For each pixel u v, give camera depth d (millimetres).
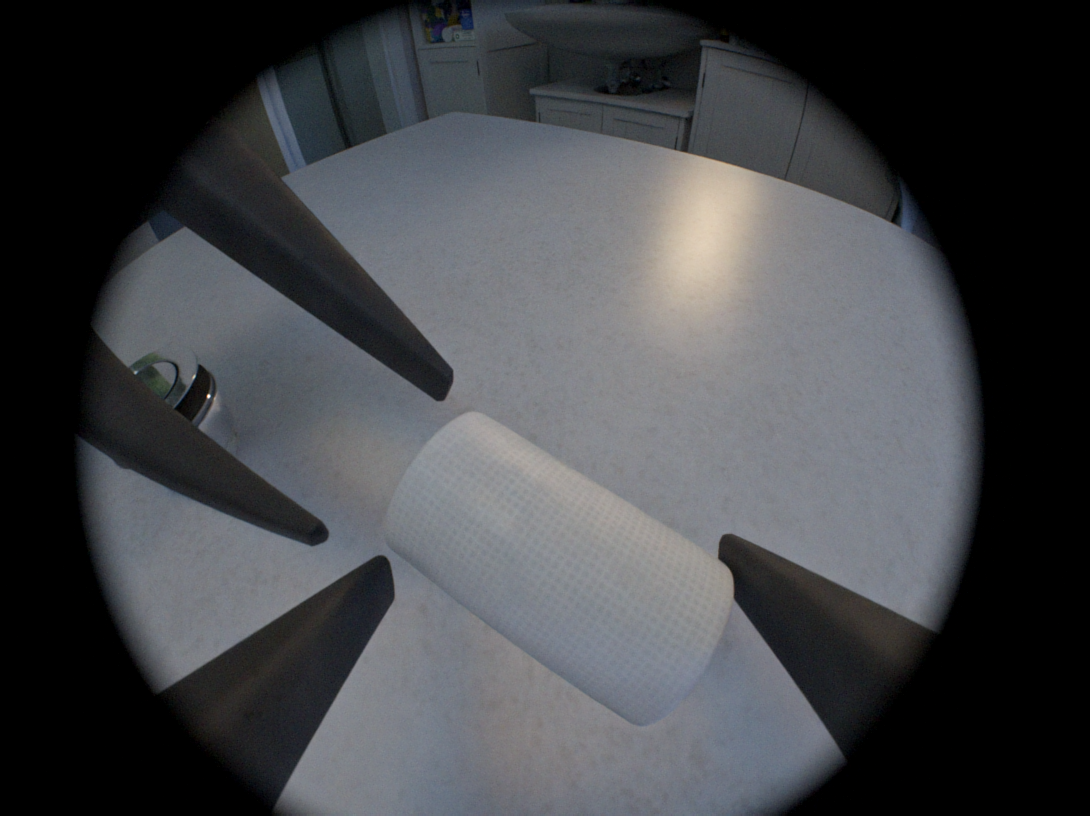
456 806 123
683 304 276
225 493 70
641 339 257
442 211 393
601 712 139
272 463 216
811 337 250
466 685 147
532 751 132
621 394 230
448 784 127
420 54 1339
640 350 250
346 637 77
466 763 131
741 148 974
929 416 205
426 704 143
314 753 133
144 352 296
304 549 184
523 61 1333
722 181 408
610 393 231
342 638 75
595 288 293
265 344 283
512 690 145
